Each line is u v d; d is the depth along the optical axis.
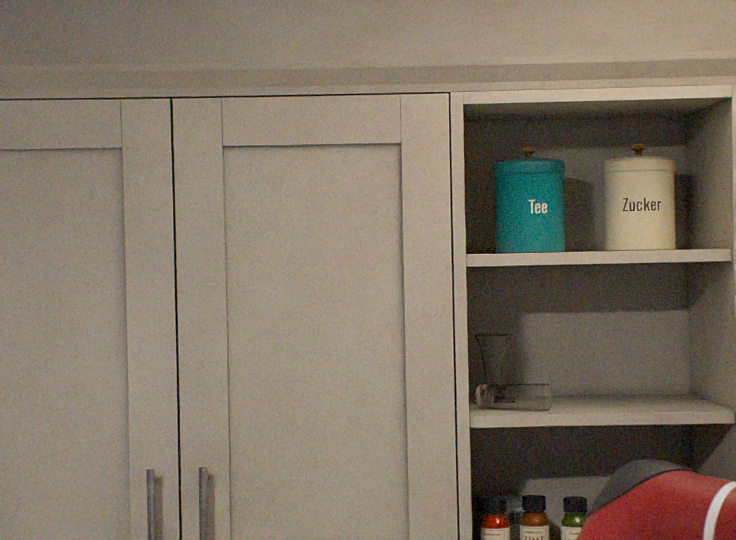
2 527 2.277
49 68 2.237
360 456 2.283
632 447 2.581
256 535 2.282
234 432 2.280
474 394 2.577
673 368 2.580
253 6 2.594
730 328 2.308
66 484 2.278
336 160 2.276
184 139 2.265
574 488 2.581
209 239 2.267
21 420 2.275
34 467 2.277
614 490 1.845
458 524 2.296
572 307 2.577
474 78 2.261
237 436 2.280
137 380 2.269
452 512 2.278
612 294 2.577
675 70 2.262
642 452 2.582
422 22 2.599
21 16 2.590
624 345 2.579
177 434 2.271
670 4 2.604
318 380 2.280
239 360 2.278
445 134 2.270
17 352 2.274
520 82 2.267
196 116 2.265
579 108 2.384
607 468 2.581
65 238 2.272
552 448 2.580
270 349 2.279
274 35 2.596
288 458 2.281
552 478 2.580
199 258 2.268
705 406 2.366
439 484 2.277
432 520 2.278
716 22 2.605
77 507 2.278
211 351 2.270
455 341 2.275
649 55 2.248
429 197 2.271
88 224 2.273
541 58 2.246
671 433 2.582
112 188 2.272
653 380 2.580
